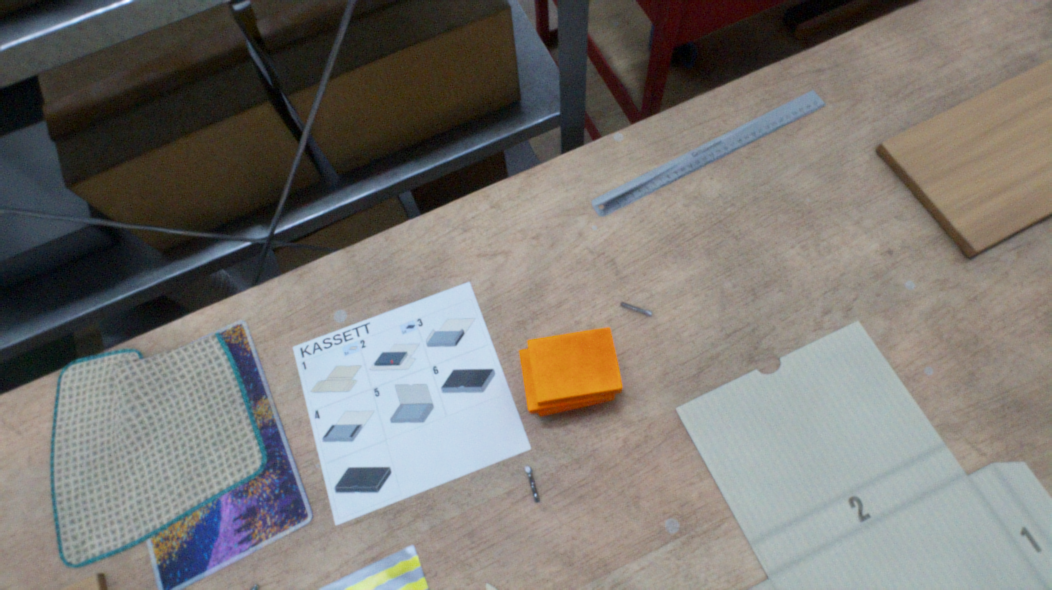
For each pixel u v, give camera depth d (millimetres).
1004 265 676
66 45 468
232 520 630
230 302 720
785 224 710
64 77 678
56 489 652
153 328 1132
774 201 721
